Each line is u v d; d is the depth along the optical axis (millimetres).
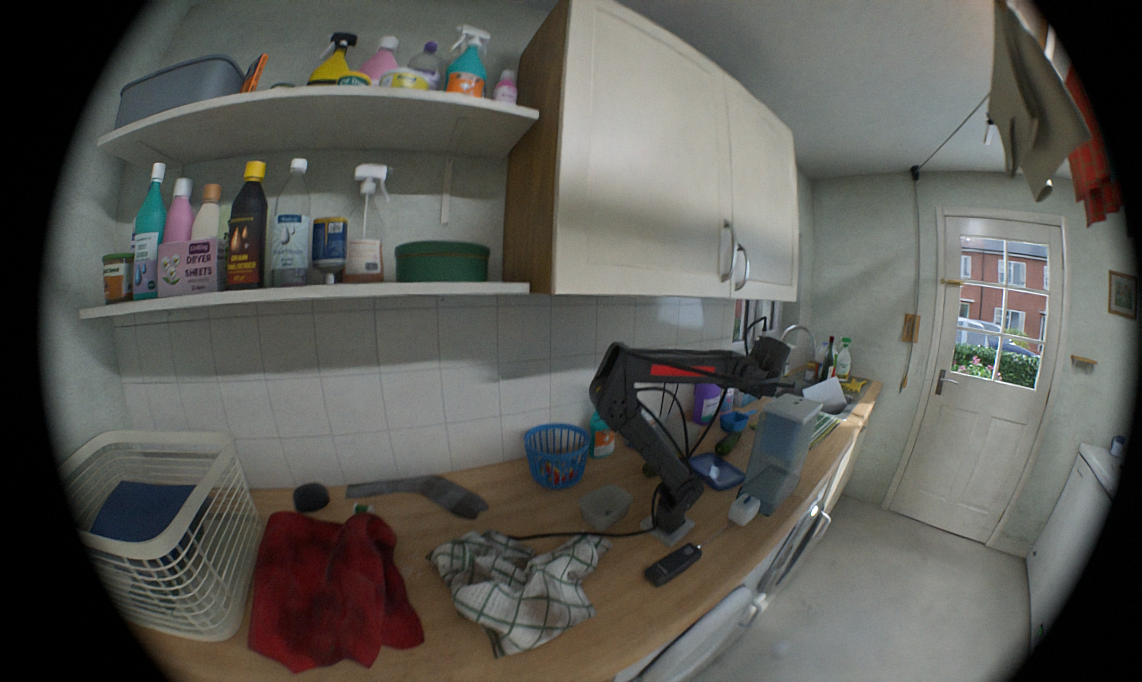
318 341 525
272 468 460
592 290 523
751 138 754
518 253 634
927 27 250
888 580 775
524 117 484
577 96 450
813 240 1845
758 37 654
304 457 513
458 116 457
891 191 1292
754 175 773
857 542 1129
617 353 525
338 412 562
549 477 729
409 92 364
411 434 665
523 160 603
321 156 465
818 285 1863
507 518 582
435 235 649
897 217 1293
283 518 317
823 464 732
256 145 336
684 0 567
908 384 1297
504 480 723
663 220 596
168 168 205
